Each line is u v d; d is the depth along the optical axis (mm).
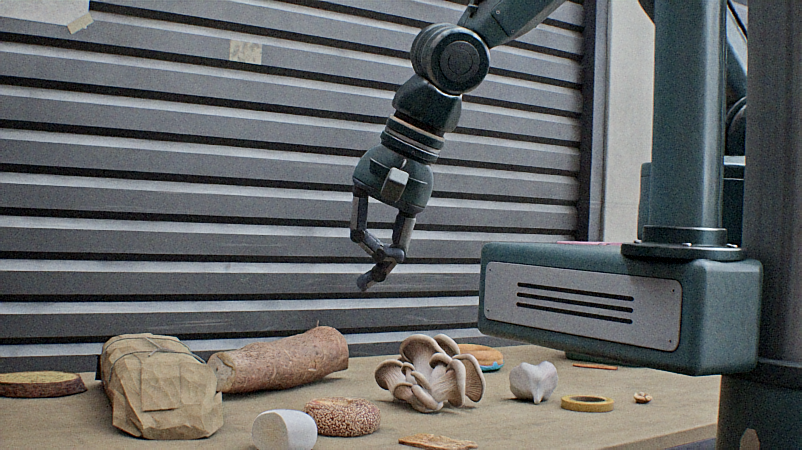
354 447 1110
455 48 977
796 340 697
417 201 1018
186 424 1095
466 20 1007
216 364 1346
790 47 707
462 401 1320
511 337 848
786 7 710
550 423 1286
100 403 1260
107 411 1214
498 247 869
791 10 706
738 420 719
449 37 975
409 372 1363
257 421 1070
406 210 1022
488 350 1743
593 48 2654
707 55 698
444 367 1374
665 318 692
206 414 1114
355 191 1018
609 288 743
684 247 680
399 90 1016
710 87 698
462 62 982
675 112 702
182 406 1107
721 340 680
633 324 720
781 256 709
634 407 1415
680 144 700
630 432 1240
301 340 1480
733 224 839
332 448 1099
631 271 726
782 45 713
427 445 1117
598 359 1862
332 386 1500
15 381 1263
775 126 718
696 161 697
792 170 704
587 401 1427
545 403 1430
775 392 691
